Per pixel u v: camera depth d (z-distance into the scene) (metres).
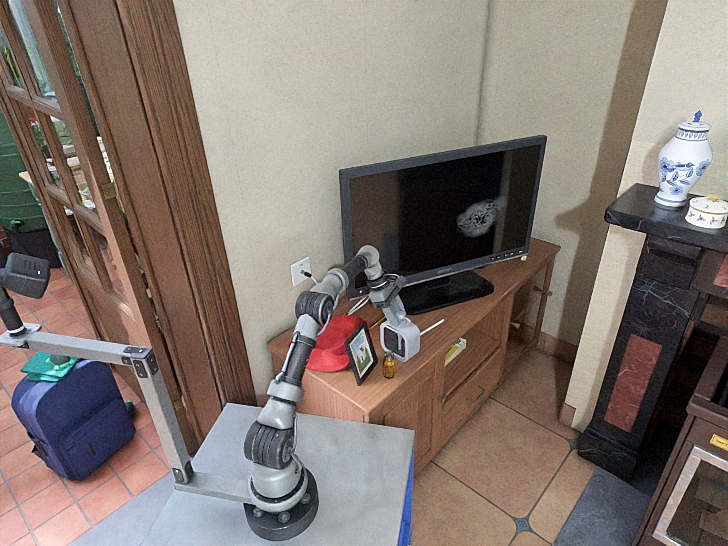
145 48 1.040
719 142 1.301
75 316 2.855
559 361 2.376
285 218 1.513
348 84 1.522
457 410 1.873
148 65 1.055
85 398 1.850
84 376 1.825
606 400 1.746
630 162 1.467
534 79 1.934
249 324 1.550
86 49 1.157
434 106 1.892
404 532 1.464
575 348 2.299
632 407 1.681
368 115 1.635
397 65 1.659
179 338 1.579
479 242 1.757
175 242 1.270
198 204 1.254
